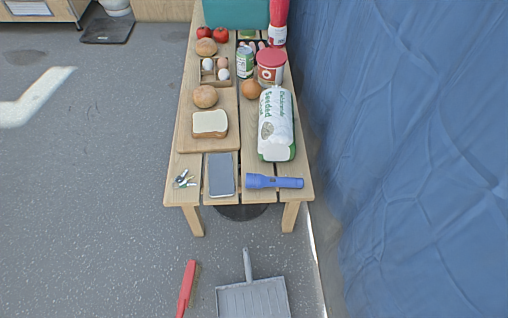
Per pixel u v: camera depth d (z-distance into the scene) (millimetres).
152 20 2043
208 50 1133
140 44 1891
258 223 1173
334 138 850
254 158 865
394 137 582
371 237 615
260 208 1189
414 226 465
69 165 1308
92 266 1049
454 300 394
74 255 1070
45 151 1349
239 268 1064
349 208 837
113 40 1865
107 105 1545
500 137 302
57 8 1783
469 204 353
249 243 1122
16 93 1575
